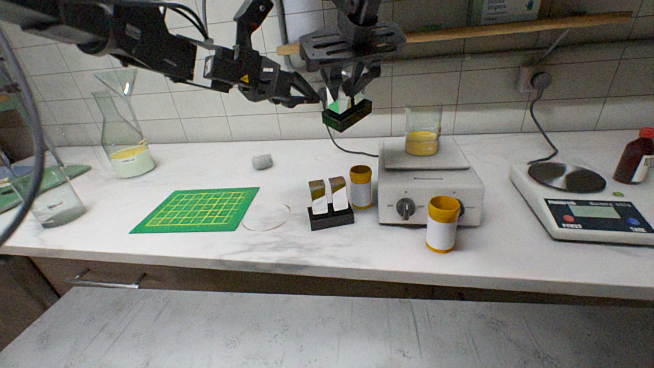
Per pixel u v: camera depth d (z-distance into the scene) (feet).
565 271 1.316
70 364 1.134
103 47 0.800
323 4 2.618
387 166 1.756
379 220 1.716
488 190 1.981
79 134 3.892
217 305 1.319
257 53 1.254
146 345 1.175
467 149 2.621
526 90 2.532
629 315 1.090
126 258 1.784
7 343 2.848
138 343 1.187
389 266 1.448
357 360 1.040
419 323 1.144
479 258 1.437
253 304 1.305
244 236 1.786
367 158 2.660
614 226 1.412
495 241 1.533
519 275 1.321
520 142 2.645
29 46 3.371
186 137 3.603
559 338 1.040
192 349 1.140
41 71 3.510
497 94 2.725
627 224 1.410
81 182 2.816
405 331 1.120
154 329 1.238
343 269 1.488
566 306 1.148
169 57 1.014
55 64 3.427
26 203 0.535
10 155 4.337
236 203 2.141
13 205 2.445
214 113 3.366
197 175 2.693
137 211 2.197
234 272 1.867
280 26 2.716
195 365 1.082
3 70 2.579
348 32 1.174
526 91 2.536
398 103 2.931
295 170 2.579
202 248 1.721
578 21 1.967
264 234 1.785
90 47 0.799
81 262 2.132
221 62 1.122
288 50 2.402
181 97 3.341
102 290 1.474
